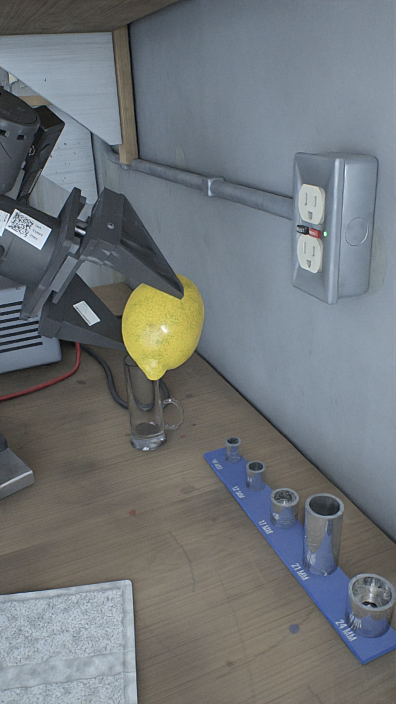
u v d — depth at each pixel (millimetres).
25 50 796
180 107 720
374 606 399
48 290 451
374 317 447
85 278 1633
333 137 445
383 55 374
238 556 470
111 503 540
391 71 371
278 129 517
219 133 632
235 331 709
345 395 509
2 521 522
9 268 431
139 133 897
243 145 586
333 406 531
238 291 675
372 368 463
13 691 362
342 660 376
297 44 461
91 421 679
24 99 1013
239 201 582
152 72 786
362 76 398
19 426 676
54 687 364
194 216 755
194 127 693
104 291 1130
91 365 821
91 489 561
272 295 598
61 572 462
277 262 573
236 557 469
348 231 414
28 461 609
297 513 488
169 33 702
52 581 453
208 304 775
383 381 453
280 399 632
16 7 564
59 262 421
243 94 563
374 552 465
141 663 382
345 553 466
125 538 496
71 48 820
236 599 429
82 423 676
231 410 687
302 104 474
